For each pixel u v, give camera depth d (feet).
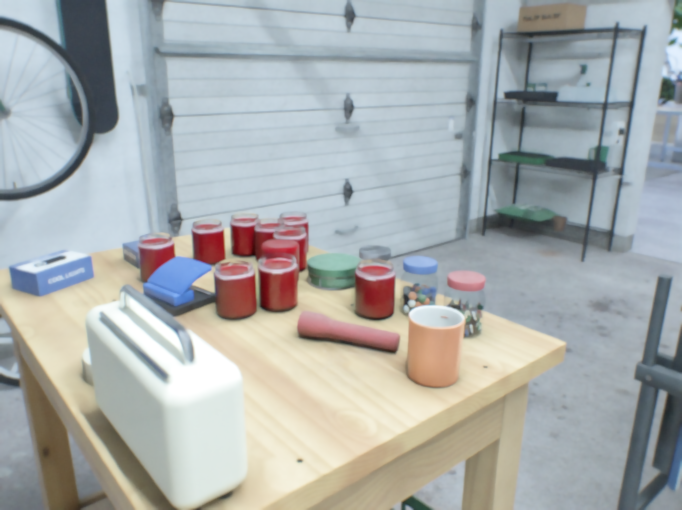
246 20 9.680
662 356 4.012
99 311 2.239
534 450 6.675
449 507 5.793
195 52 9.098
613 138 12.539
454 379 2.678
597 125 13.882
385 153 12.522
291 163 10.984
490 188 15.662
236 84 9.847
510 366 2.860
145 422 1.868
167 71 9.032
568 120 14.425
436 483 6.130
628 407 7.545
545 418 7.294
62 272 3.812
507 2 14.224
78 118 8.209
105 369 2.140
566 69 14.212
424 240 14.093
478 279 3.109
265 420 2.406
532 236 15.393
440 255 13.752
